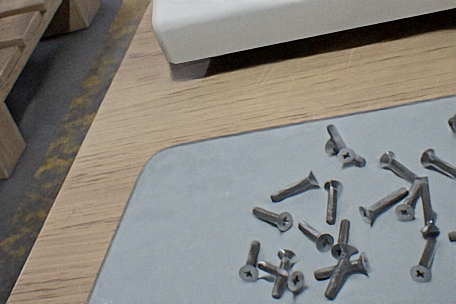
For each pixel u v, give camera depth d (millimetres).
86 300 546
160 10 654
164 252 554
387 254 503
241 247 538
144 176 608
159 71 687
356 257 508
